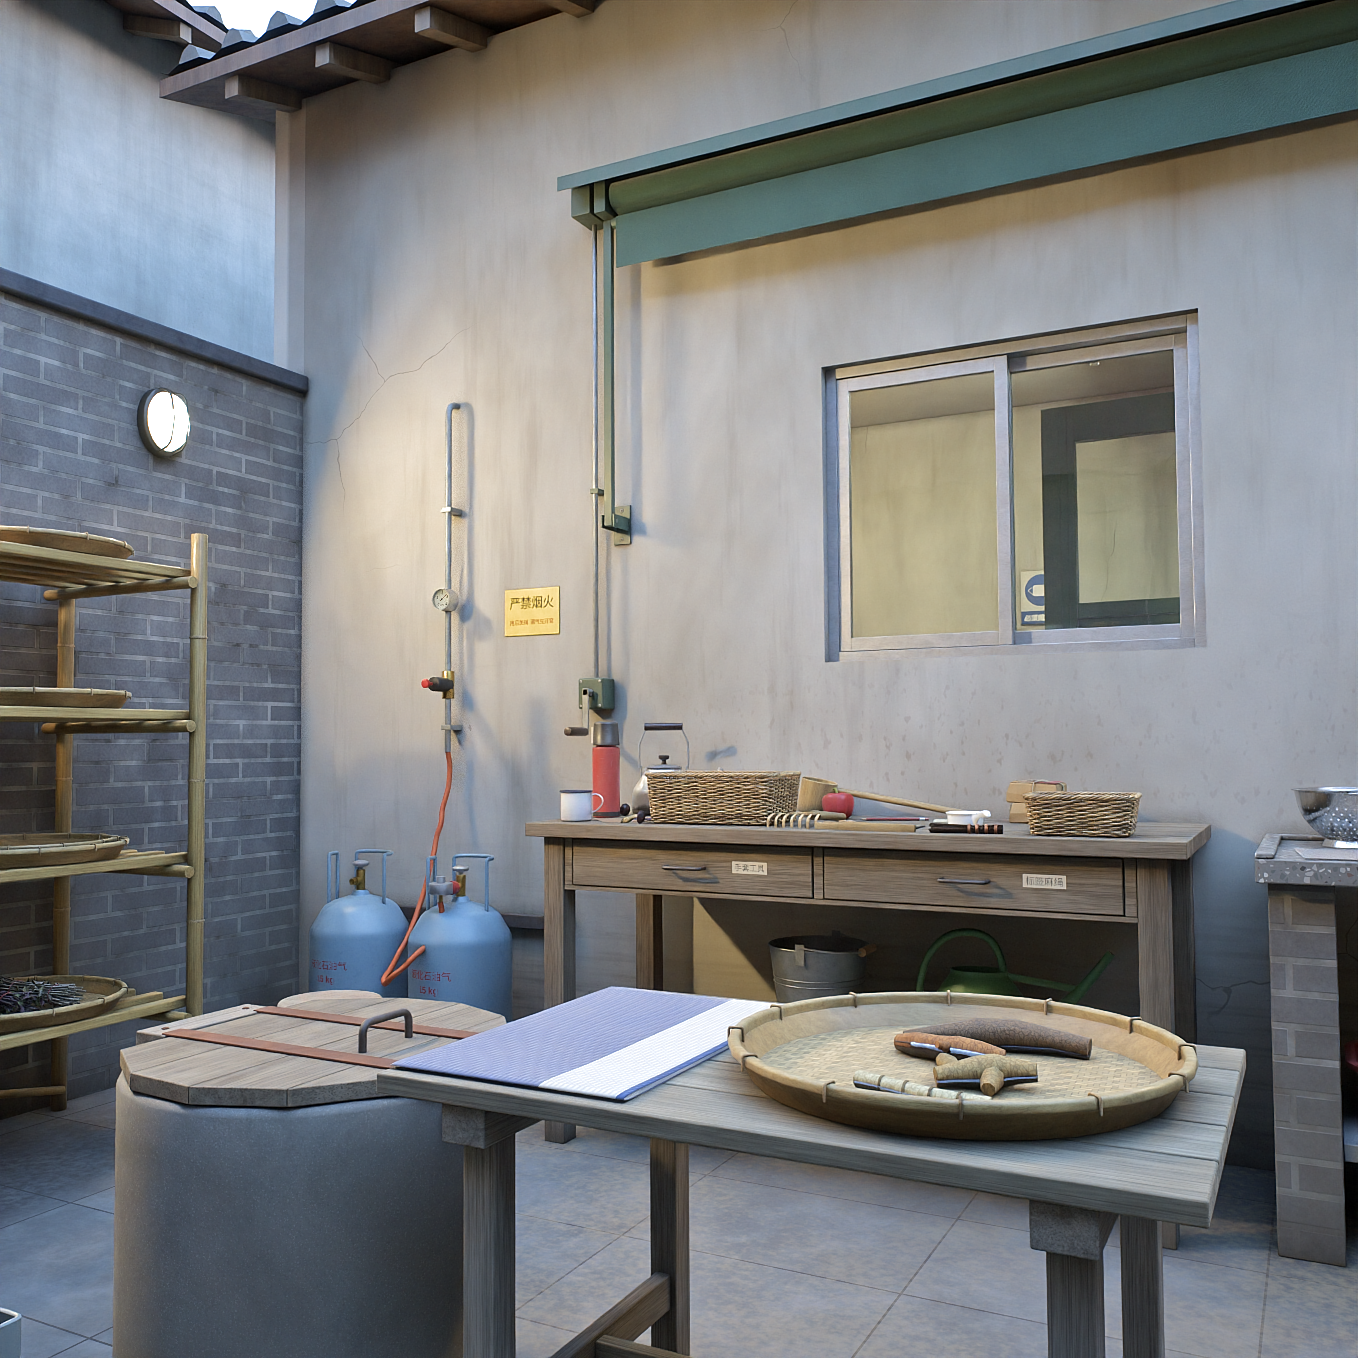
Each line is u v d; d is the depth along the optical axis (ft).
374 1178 5.236
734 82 12.091
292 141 14.862
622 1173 9.588
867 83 11.442
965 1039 4.687
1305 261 9.677
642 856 10.049
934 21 11.163
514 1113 4.417
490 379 13.345
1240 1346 6.794
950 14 11.095
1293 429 9.673
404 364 13.916
